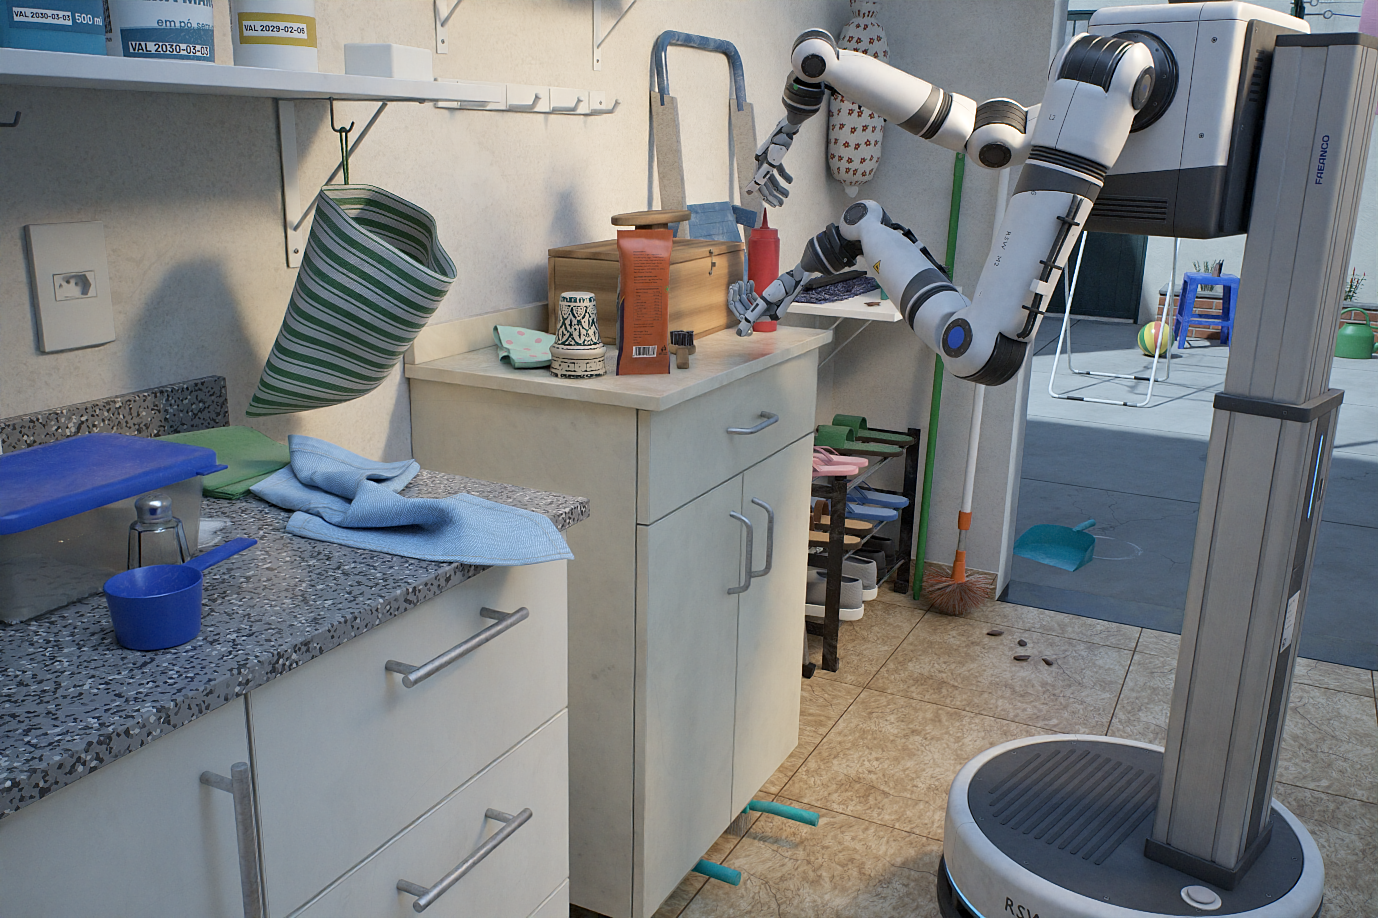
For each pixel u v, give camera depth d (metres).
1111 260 8.437
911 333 3.224
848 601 2.835
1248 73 1.376
